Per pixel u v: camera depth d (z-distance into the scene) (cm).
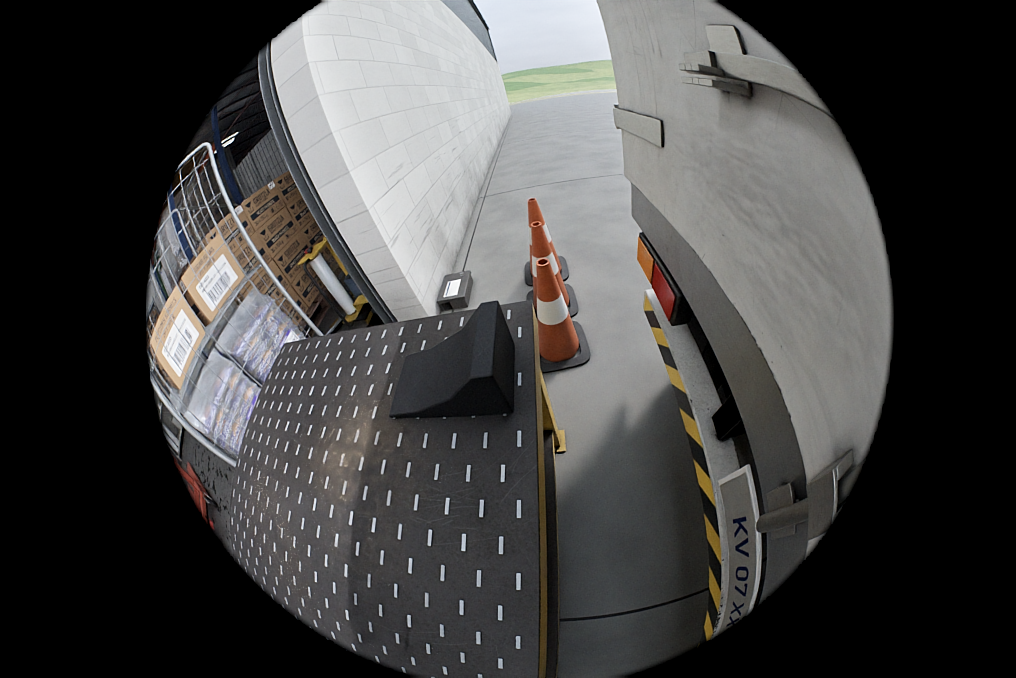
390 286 137.1
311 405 43.3
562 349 120.3
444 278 179.3
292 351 57.5
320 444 36.7
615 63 40.5
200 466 100.9
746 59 8.4
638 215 68.9
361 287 138.7
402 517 27.3
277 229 146.0
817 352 13.8
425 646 13.0
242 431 63.7
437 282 171.3
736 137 18.8
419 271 148.8
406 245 136.8
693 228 35.8
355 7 52.5
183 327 42.6
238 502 26.4
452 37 246.8
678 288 53.3
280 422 41.4
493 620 16.7
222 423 53.9
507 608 17.9
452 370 35.9
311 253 141.5
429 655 11.6
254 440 38.7
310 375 49.4
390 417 38.6
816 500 7.3
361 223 109.1
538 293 105.5
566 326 114.6
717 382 77.2
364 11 62.8
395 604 18.0
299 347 57.8
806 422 14.5
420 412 36.1
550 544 59.1
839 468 6.3
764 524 14.1
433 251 170.4
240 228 66.4
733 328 33.0
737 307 27.7
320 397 44.3
